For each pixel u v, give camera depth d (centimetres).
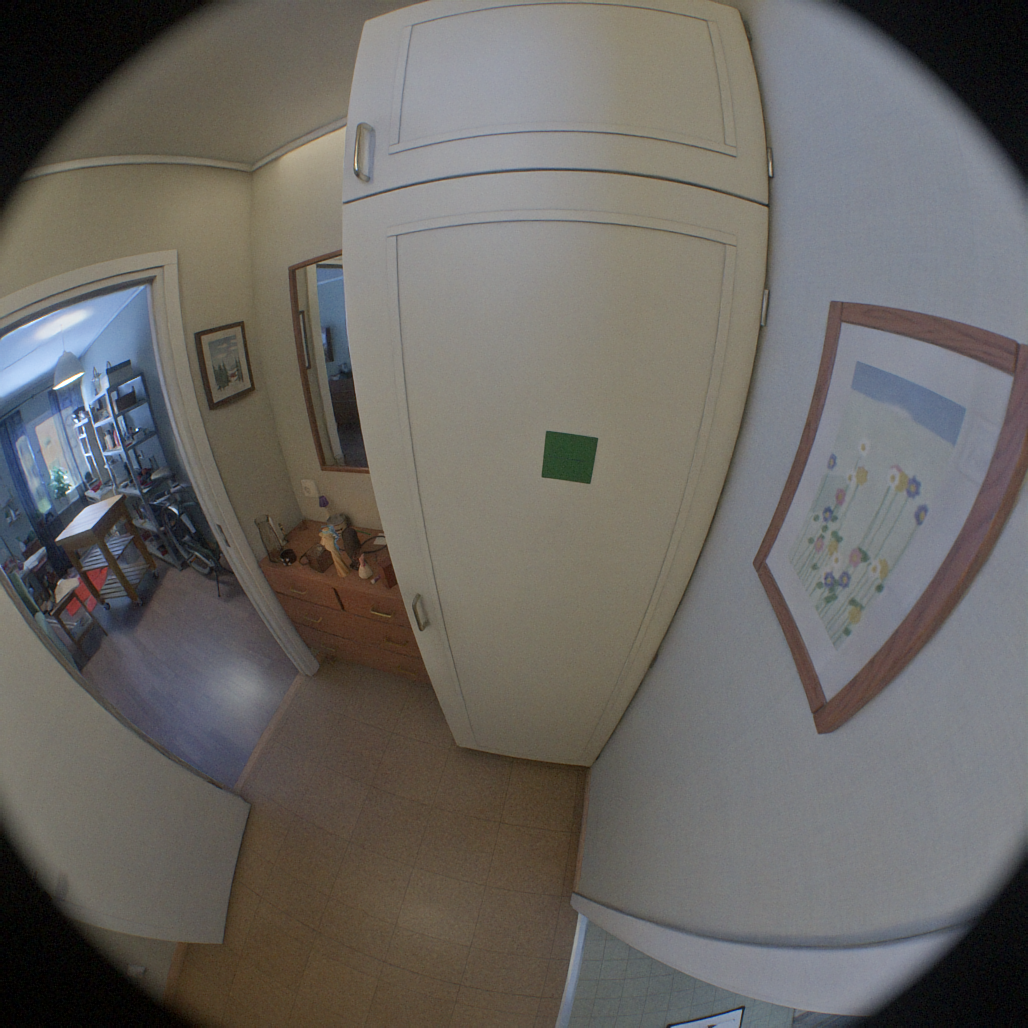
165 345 62.2
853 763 13.3
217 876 48.4
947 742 6.0
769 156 19.4
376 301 41.3
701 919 18.7
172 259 50.0
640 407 44.6
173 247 48.3
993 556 6.2
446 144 26.9
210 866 48.7
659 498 51.7
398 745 135.3
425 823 104.9
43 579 126.8
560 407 46.7
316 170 64.0
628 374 42.4
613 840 64.5
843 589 19.1
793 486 27.5
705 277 32.9
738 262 30.5
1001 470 5.1
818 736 18.5
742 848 20.8
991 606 5.8
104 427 190.2
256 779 103.3
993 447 5.6
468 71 18.7
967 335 5.7
